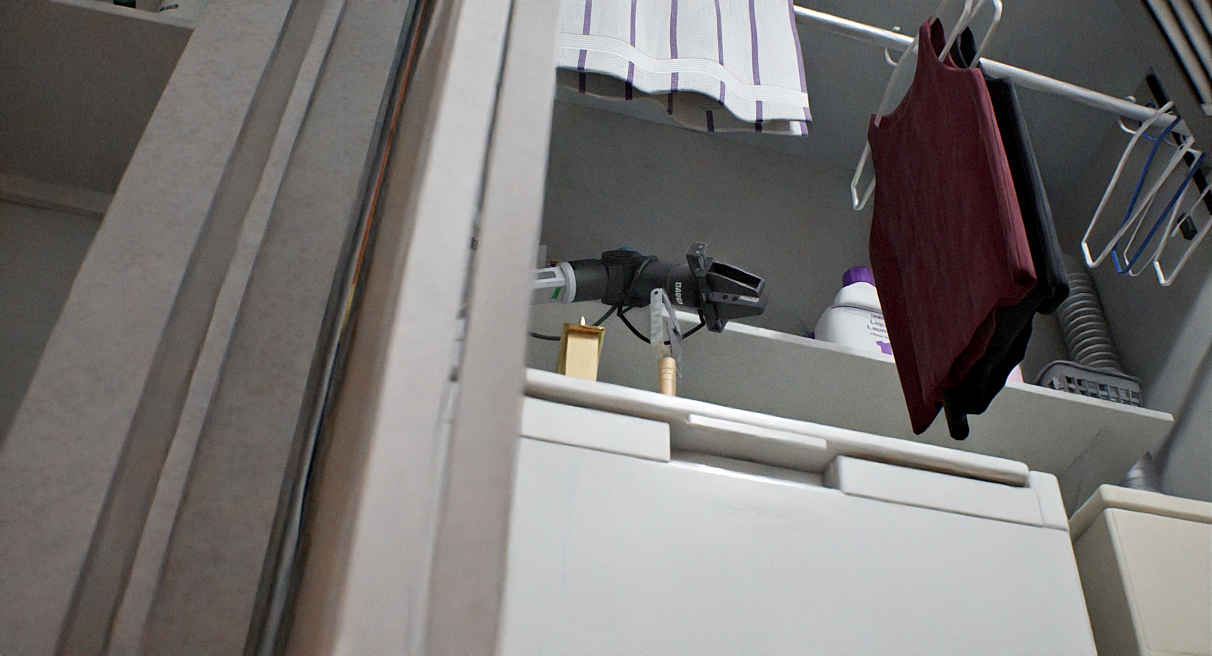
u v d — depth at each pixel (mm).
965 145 1613
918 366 1608
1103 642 1192
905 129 1816
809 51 2690
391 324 511
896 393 2108
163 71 1540
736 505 1114
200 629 688
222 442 778
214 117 982
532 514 1048
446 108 614
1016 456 2232
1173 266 2467
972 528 1171
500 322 527
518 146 611
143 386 781
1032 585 1141
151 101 1574
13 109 1582
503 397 499
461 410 491
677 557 1058
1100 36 2632
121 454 747
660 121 2839
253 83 1011
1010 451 2221
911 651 1054
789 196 2786
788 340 2020
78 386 774
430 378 497
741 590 1052
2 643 645
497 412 494
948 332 1534
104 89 1560
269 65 1053
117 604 701
